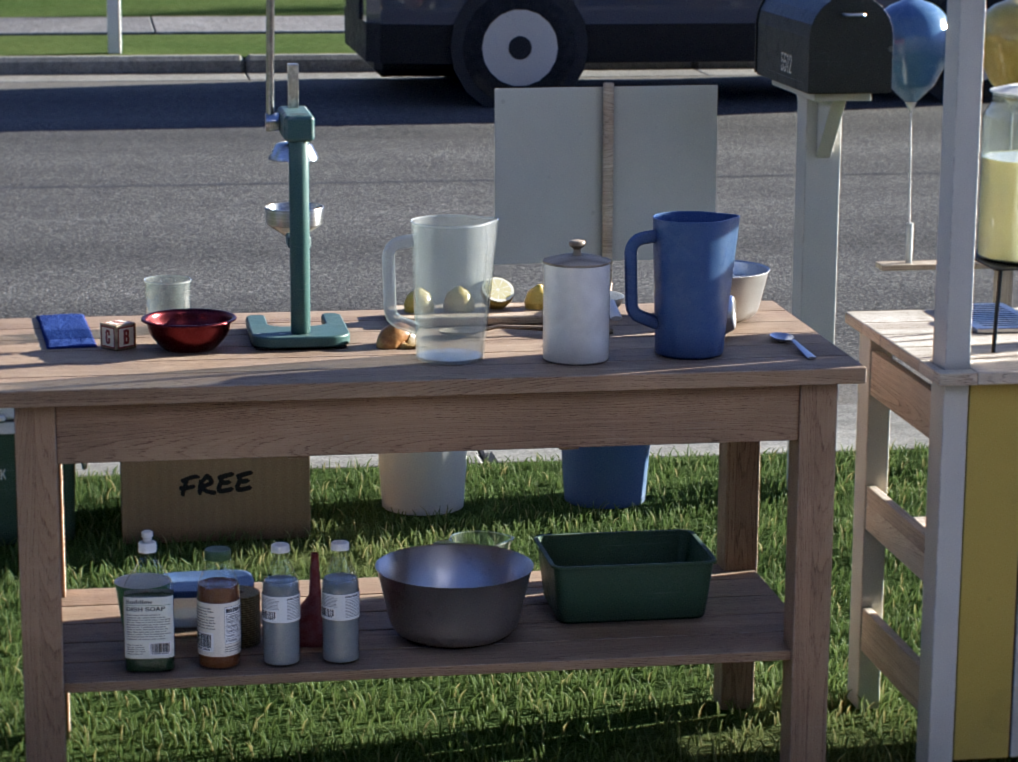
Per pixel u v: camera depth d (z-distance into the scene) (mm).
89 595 4753
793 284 6505
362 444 4262
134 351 4427
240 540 6108
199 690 5079
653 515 6287
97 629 4555
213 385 4169
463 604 4402
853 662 5014
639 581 4595
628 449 6407
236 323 4677
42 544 4206
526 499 6458
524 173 6342
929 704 4557
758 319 4745
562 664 4406
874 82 6137
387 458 6362
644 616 4618
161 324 4377
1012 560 4523
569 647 4474
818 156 6365
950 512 4481
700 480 6649
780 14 6376
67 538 6104
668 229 4343
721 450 4928
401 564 4608
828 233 6414
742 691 4991
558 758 4679
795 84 6236
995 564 4519
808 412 4369
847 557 5966
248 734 4818
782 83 6353
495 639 4467
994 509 4497
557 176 6361
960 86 4323
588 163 6371
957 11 4308
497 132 6308
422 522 6252
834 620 5487
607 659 4417
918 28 6557
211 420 4213
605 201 6374
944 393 4433
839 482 6678
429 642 4446
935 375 4411
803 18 6182
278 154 4483
